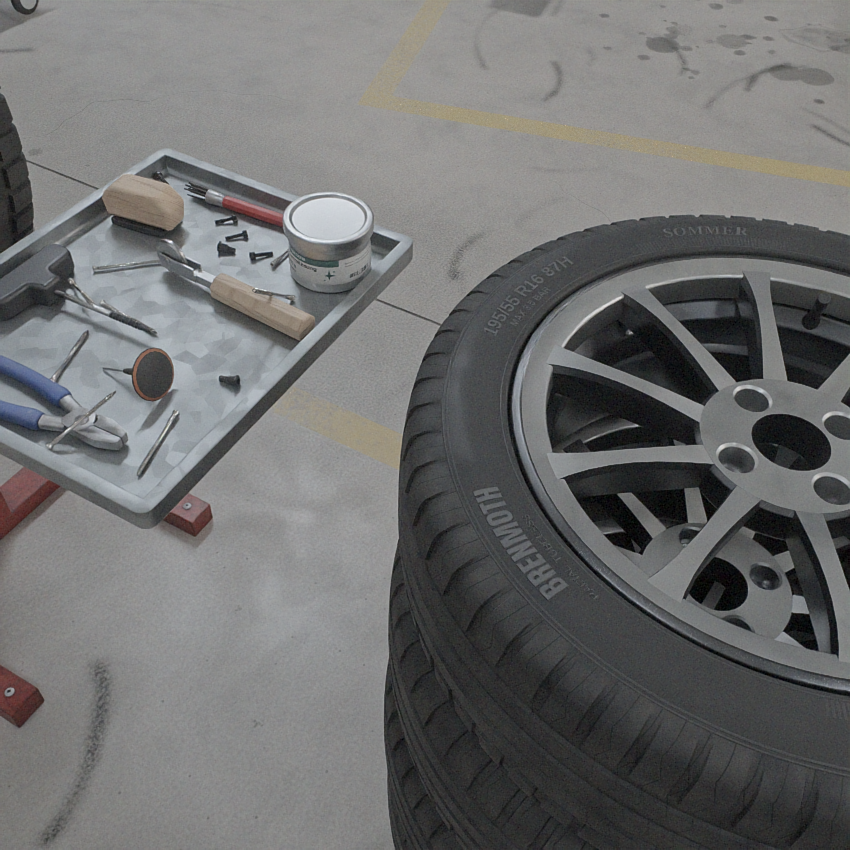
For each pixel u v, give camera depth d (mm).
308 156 2385
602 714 537
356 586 1487
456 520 622
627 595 584
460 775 729
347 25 2930
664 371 915
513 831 698
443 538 622
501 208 2253
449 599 625
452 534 619
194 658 1389
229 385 771
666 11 3090
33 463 690
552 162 2409
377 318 1950
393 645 829
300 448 1688
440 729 737
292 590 1477
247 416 728
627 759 541
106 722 1316
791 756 514
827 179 2395
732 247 845
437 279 2050
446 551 613
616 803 574
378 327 1930
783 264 834
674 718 528
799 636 1017
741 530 888
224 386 770
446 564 612
